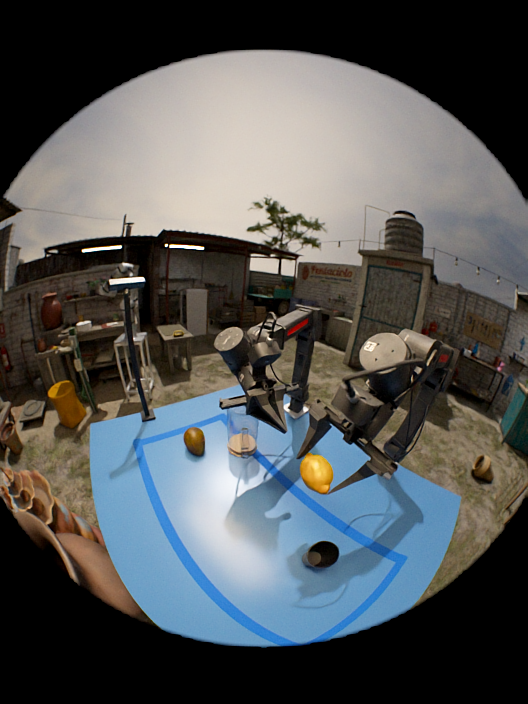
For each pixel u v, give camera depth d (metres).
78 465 0.791
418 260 1.962
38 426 0.838
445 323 2.735
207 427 0.645
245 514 0.347
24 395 1.024
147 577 0.103
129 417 0.600
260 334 0.402
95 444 0.421
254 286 8.191
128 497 0.304
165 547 0.208
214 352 3.442
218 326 5.265
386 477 0.428
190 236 3.391
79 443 0.997
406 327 2.441
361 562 0.181
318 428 0.260
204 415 0.706
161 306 4.267
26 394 1.066
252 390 0.324
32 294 1.104
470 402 2.021
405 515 0.277
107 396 1.744
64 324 1.606
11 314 0.828
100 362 1.890
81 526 0.257
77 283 1.655
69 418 1.086
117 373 2.062
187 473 0.442
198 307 4.081
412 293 2.248
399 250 2.447
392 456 0.413
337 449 0.582
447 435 1.426
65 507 0.245
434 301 2.864
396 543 0.199
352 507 0.355
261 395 0.311
